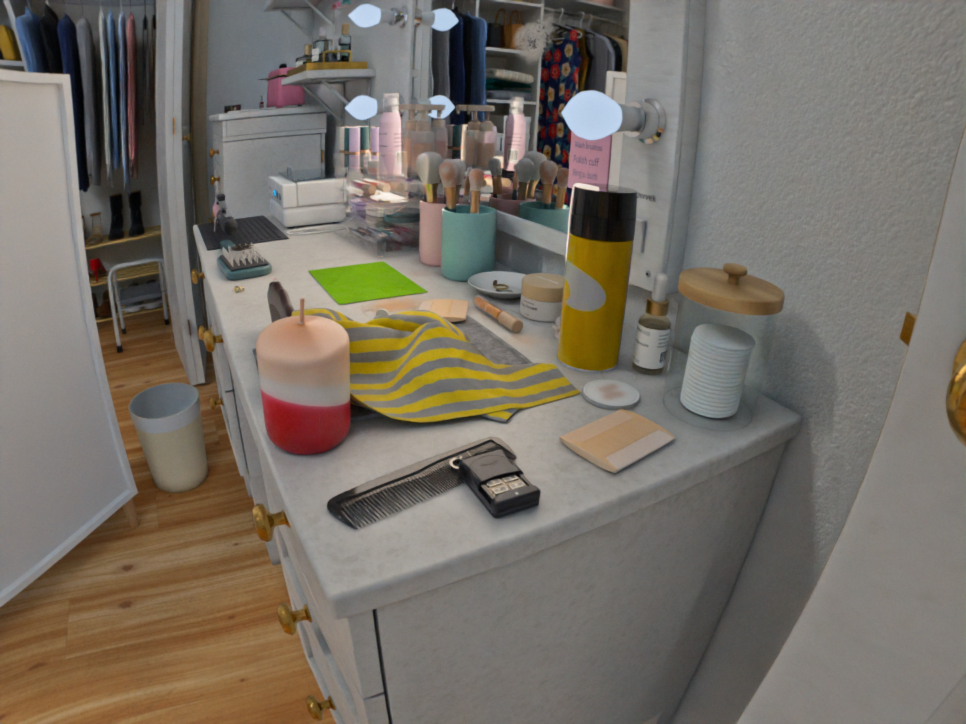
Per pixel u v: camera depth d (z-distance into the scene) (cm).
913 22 35.1
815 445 52.1
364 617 34.5
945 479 26.4
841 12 39.5
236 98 212.0
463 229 82.1
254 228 117.7
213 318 105.5
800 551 54.8
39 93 88.0
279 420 41.9
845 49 40.2
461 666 41.5
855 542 31.8
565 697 52.7
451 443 46.4
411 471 42.0
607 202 52.0
